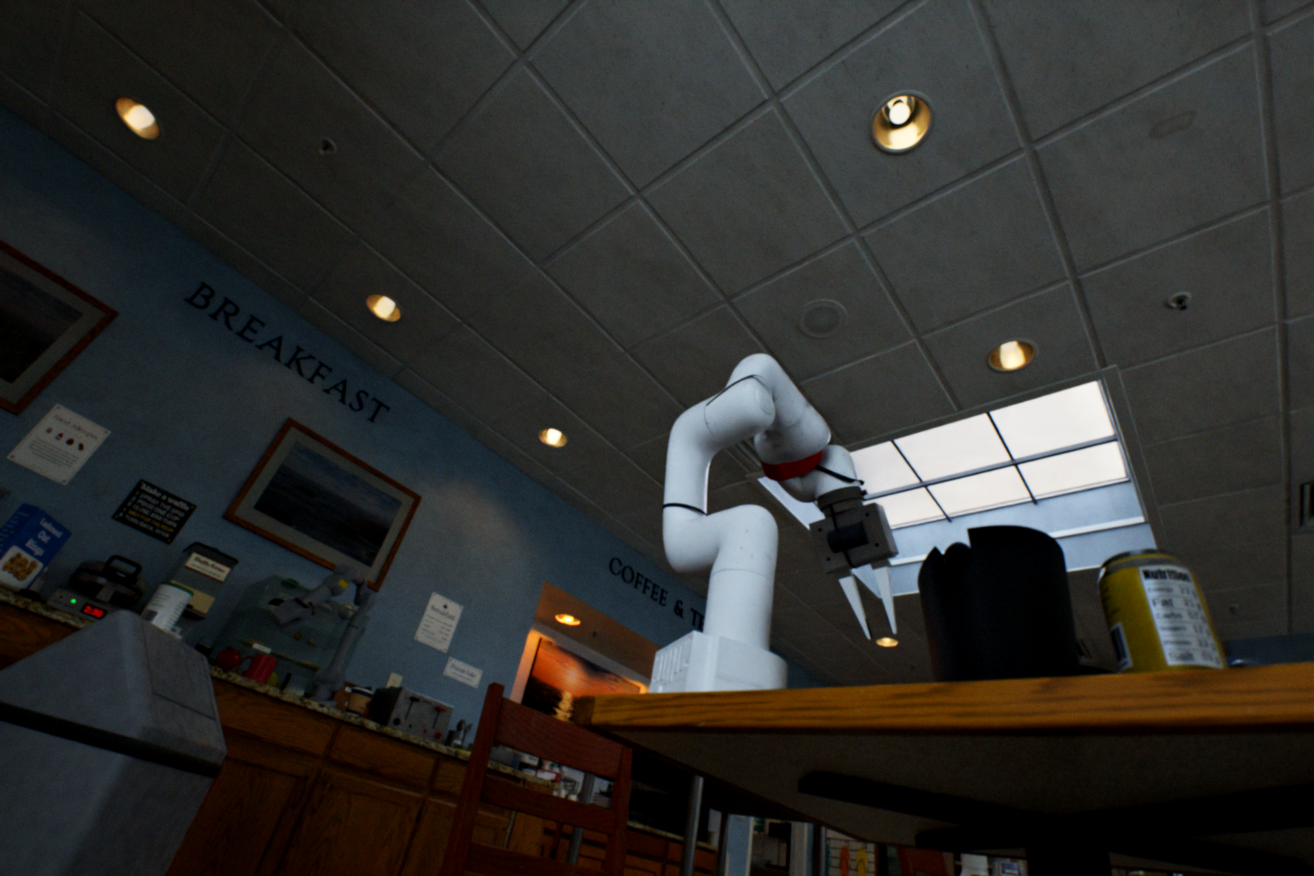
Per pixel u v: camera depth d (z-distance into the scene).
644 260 2.558
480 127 2.206
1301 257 1.997
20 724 1.065
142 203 2.792
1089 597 4.122
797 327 2.698
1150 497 3.144
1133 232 2.058
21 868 0.950
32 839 0.974
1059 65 1.709
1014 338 2.520
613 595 4.488
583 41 1.908
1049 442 4.036
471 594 3.586
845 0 1.690
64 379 2.404
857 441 3.248
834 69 1.841
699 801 1.420
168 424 2.648
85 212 2.607
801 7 1.725
